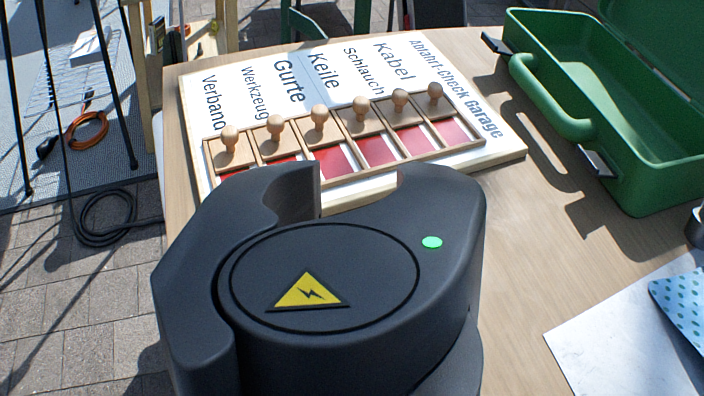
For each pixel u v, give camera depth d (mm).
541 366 283
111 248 1365
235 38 1575
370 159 399
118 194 1513
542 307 315
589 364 281
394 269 91
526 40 505
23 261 1288
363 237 103
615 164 385
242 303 83
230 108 439
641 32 531
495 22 2674
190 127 418
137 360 1124
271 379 76
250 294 85
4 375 1027
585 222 376
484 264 341
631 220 381
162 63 1794
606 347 290
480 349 91
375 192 374
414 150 411
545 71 479
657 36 508
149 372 1106
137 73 1503
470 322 99
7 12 2655
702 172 380
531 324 306
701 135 427
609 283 331
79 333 1149
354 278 89
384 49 533
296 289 86
